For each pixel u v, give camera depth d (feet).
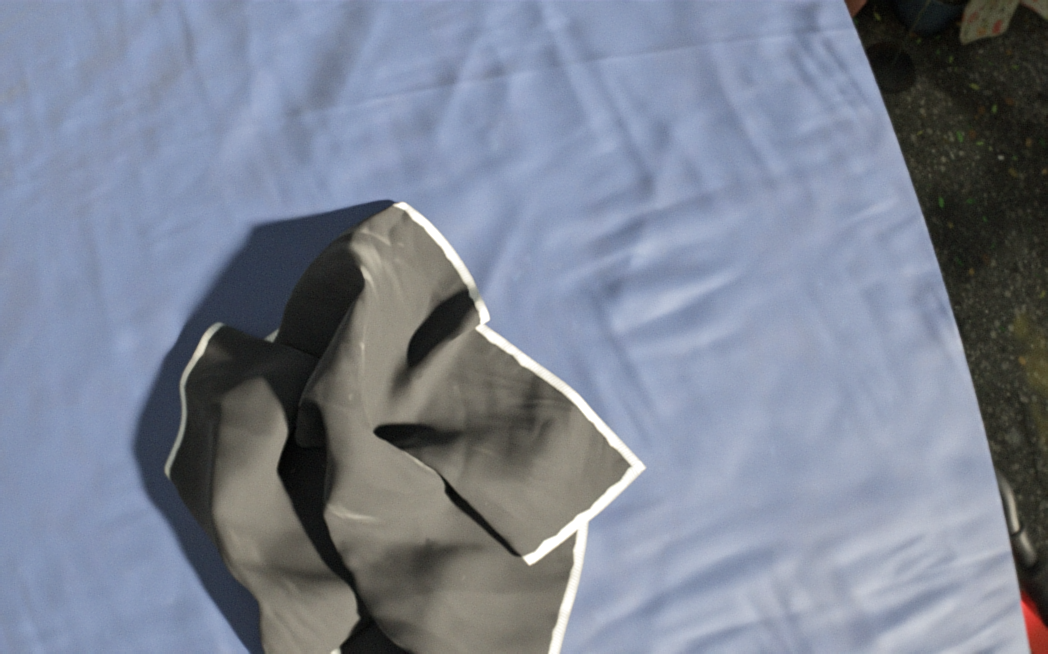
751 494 1.592
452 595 1.487
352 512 1.496
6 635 1.533
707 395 1.639
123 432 1.634
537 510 1.552
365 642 1.531
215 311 1.692
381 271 1.586
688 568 1.561
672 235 1.717
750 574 1.556
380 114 1.791
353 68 1.820
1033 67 5.121
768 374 1.647
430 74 1.813
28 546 1.578
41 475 1.614
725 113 1.782
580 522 1.575
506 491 1.533
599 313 1.680
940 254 4.801
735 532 1.575
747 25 1.837
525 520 1.544
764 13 1.845
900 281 1.689
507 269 1.704
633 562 1.565
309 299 1.629
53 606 1.549
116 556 1.574
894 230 1.716
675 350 1.661
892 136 1.768
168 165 1.773
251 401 1.518
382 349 1.607
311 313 1.631
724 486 1.596
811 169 1.750
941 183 4.911
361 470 1.448
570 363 1.657
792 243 1.710
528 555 1.542
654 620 1.539
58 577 1.563
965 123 5.011
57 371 1.666
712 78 1.803
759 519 1.580
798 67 1.810
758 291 1.687
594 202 1.736
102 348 1.677
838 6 1.850
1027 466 4.488
